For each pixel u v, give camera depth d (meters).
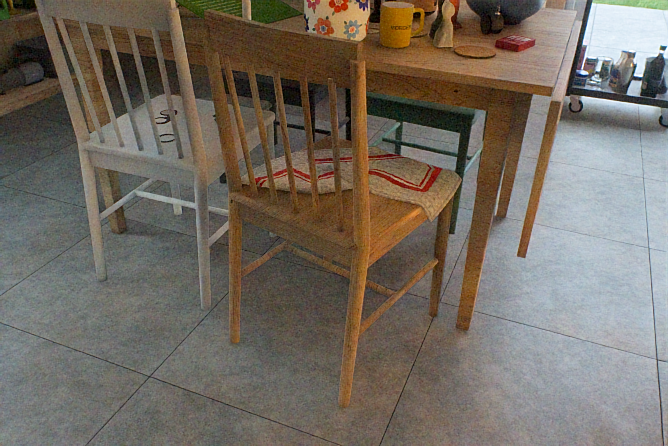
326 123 3.046
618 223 2.269
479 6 1.693
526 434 1.412
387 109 2.070
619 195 2.466
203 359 1.591
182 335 1.669
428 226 2.209
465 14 1.844
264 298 1.819
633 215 2.326
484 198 1.494
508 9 1.658
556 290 1.898
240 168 2.576
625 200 2.430
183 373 1.546
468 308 1.674
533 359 1.628
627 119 3.223
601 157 2.786
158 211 2.245
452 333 1.709
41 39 3.411
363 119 1.088
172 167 1.602
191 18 1.681
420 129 3.015
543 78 1.307
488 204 1.498
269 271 1.939
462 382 1.548
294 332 1.692
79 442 1.356
